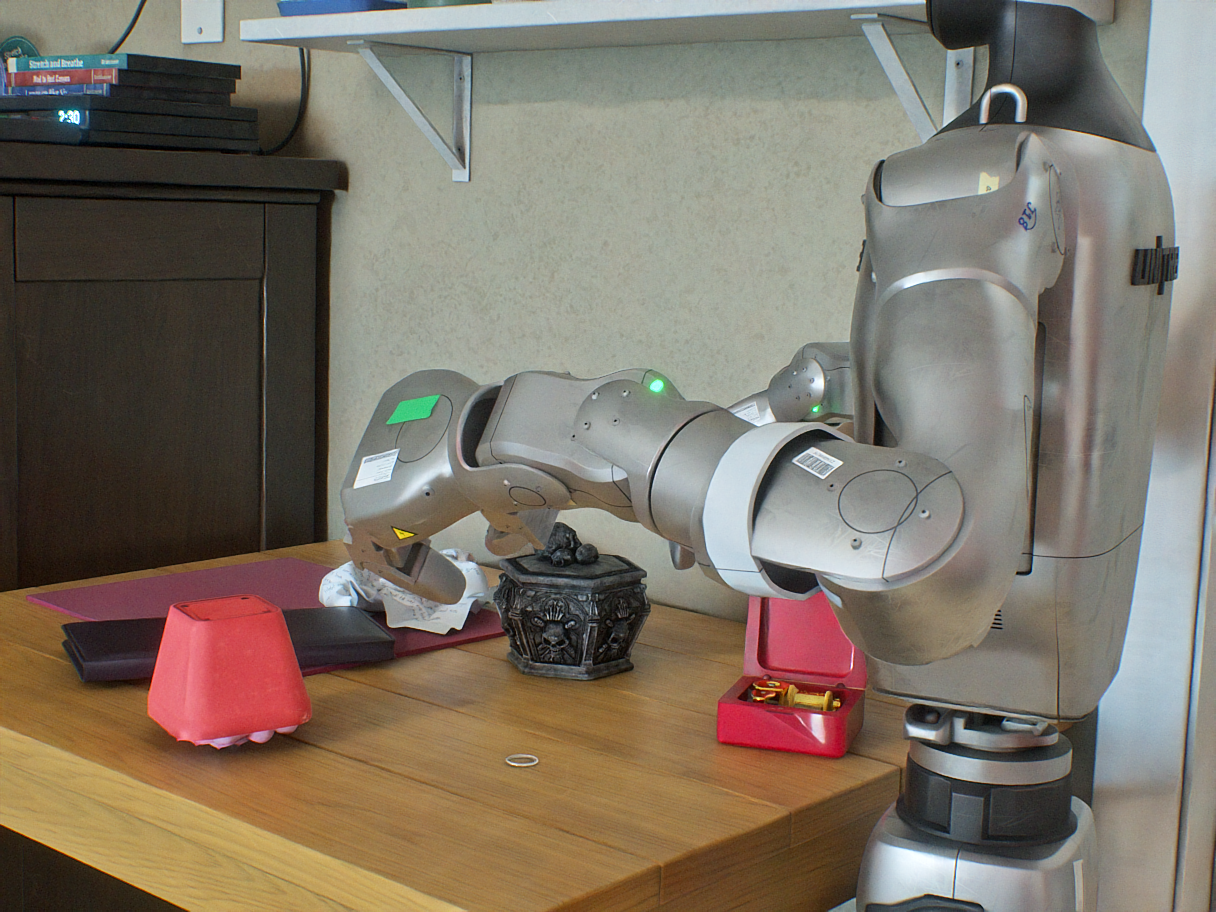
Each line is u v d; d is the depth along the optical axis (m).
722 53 1.483
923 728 0.933
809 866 1.084
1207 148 1.213
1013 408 0.690
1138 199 0.837
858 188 1.408
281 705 1.106
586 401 0.759
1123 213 0.822
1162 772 1.274
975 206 0.741
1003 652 0.873
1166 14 1.217
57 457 1.621
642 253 1.558
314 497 1.880
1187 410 1.238
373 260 1.787
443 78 1.700
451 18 1.448
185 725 1.082
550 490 0.775
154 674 1.132
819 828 1.061
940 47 1.350
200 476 1.743
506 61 1.644
